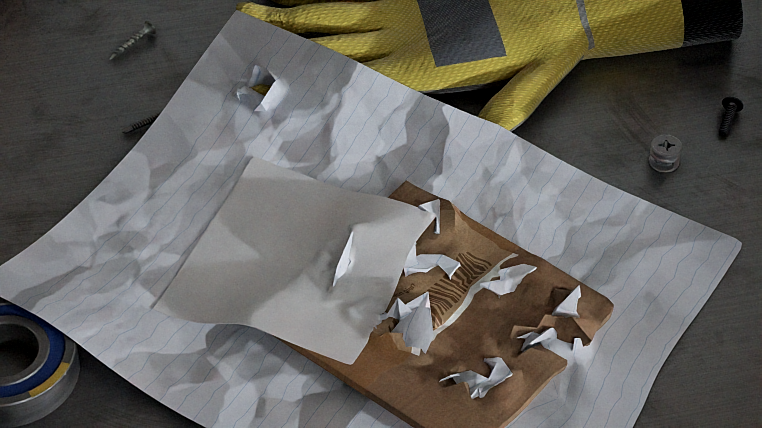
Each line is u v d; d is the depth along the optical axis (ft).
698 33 3.162
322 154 3.019
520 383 2.705
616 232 2.926
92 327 2.749
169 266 2.881
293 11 3.206
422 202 2.939
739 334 2.790
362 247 2.855
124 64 3.198
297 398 2.706
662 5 3.135
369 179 2.994
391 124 3.048
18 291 2.773
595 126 3.092
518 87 3.063
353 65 3.095
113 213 2.952
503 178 2.985
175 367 2.737
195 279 2.861
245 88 3.062
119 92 3.151
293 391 2.714
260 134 3.037
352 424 2.674
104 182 2.994
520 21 3.126
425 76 3.100
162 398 2.690
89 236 2.912
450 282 2.834
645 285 2.851
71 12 3.290
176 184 2.997
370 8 3.217
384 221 2.885
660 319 2.805
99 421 2.685
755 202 2.973
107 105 3.129
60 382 2.675
